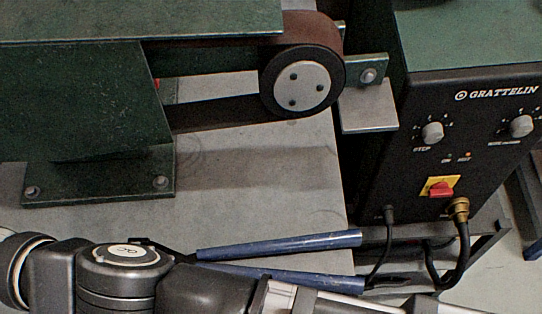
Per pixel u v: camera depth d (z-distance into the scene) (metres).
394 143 0.735
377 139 0.807
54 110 0.427
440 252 1.215
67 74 0.387
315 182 0.604
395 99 0.688
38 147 0.477
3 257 0.281
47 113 0.430
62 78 0.391
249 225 0.585
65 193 0.608
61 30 0.358
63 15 0.365
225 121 0.475
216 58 0.443
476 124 0.699
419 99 0.641
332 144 0.626
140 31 0.357
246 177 0.614
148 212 0.603
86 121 0.443
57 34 0.356
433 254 1.214
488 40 0.639
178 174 0.624
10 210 0.620
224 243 0.577
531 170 1.480
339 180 0.602
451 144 0.744
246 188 0.607
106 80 0.395
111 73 0.388
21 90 0.401
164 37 0.356
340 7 1.018
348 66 0.460
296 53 0.384
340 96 0.483
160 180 0.595
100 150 0.487
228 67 0.454
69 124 0.446
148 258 0.281
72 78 0.391
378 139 0.800
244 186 0.609
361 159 0.944
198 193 0.610
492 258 1.510
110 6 0.368
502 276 1.483
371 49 0.810
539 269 1.484
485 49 0.633
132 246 0.296
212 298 0.263
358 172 0.981
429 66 0.628
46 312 0.293
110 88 0.404
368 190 0.884
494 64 0.622
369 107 0.475
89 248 0.286
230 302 0.261
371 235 1.012
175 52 0.434
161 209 0.604
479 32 0.646
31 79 0.390
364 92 0.483
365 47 0.852
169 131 0.463
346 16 1.040
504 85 0.623
